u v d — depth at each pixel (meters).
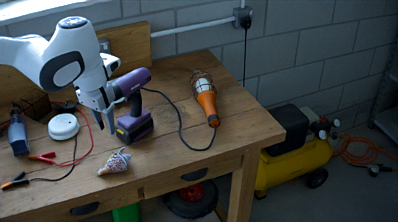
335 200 2.186
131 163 1.201
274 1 1.751
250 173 1.467
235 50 1.831
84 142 1.275
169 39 1.649
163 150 1.247
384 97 2.661
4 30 1.319
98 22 1.470
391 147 2.527
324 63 2.154
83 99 0.974
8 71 1.370
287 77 2.090
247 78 1.973
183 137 1.295
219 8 1.658
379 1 2.043
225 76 1.579
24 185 1.120
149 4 1.513
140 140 1.284
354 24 2.068
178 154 1.232
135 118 1.256
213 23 1.641
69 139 1.286
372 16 2.092
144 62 1.608
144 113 1.276
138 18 1.531
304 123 1.914
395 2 2.108
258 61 1.932
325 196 2.213
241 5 1.671
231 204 1.635
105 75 0.932
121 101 1.451
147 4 1.509
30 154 1.227
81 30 0.815
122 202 1.273
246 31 1.712
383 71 2.464
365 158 2.437
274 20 1.819
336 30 2.035
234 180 1.536
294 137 1.936
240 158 1.391
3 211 1.037
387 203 2.143
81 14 1.418
